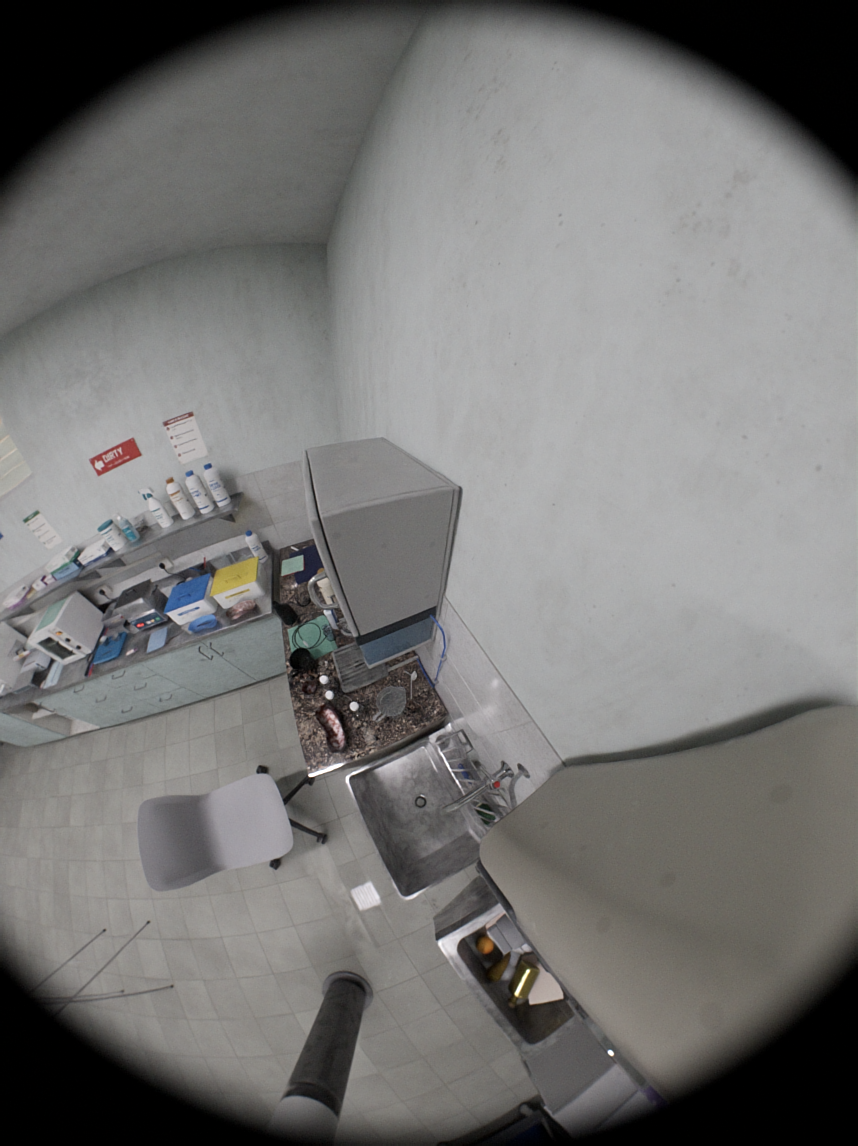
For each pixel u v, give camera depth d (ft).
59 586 1.432
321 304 2.213
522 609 0.956
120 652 2.345
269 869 2.088
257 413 2.960
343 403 3.022
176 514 3.078
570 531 0.634
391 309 0.991
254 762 3.694
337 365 2.740
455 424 0.951
